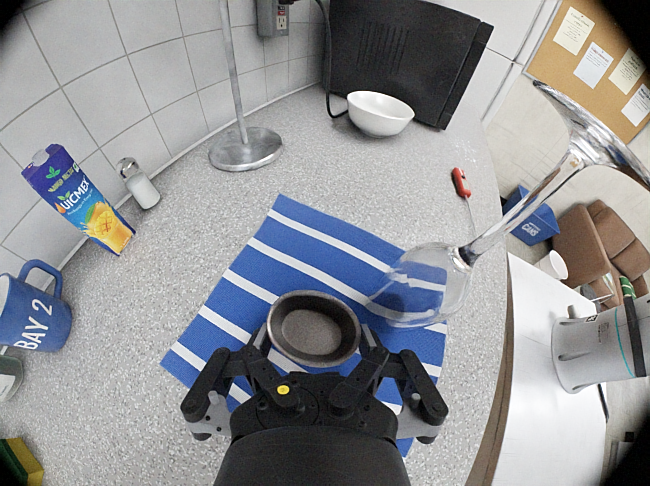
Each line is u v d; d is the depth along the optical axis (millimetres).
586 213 972
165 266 219
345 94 545
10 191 101
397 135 419
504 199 1647
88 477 75
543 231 1249
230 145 334
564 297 266
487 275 239
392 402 158
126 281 203
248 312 200
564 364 180
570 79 606
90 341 157
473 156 420
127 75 174
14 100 68
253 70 363
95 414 117
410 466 124
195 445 126
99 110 168
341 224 266
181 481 103
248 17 262
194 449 123
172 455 116
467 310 212
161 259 224
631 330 88
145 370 155
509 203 1525
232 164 306
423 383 92
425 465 123
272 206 275
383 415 76
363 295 217
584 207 1013
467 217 296
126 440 112
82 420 108
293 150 352
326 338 191
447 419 147
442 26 262
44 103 100
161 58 199
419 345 189
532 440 139
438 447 132
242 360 122
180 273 217
